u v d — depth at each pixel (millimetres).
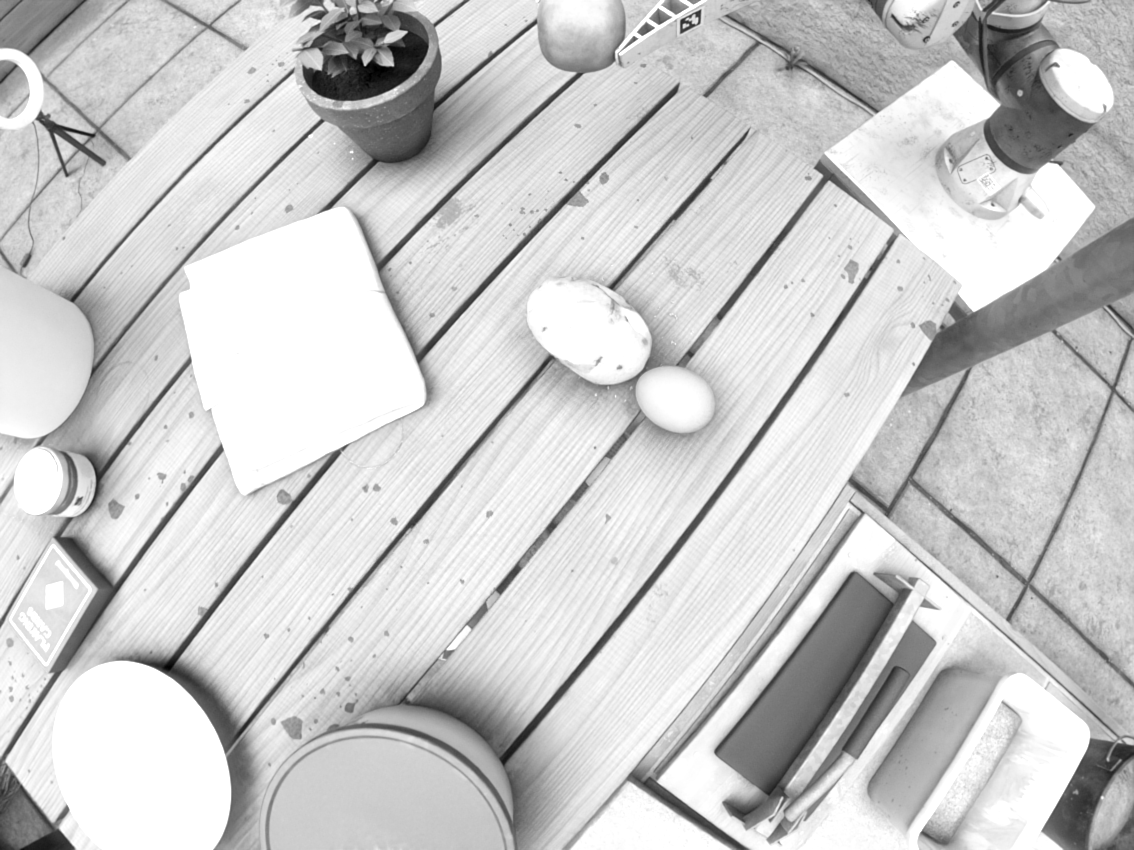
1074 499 1108
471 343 419
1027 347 1183
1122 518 1097
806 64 1305
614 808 832
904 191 627
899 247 438
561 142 454
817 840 868
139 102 1326
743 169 450
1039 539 1092
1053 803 691
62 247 441
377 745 295
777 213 442
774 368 416
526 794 356
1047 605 1062
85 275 434
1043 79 449
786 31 1295
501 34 481
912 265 435
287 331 397
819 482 399
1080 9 764
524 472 401
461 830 286
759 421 408
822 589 924
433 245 435
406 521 394
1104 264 272
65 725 342
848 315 425
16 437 404
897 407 1151
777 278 430
